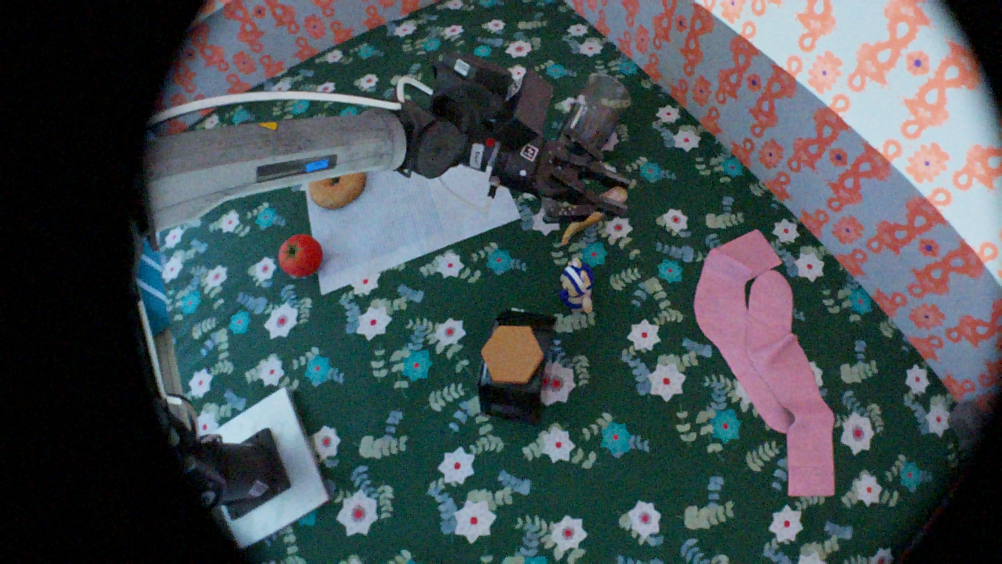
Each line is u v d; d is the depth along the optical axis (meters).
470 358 0.482
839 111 0.429
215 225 0.558
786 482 0.424
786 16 0.420
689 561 0.391
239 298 0.509
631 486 0.424
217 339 0.483
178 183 0.189
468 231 0.557
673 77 0.645
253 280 0.521
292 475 0.406
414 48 0.726
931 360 0.473
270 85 0.690
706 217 0.572
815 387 0.468
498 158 0.425
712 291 0.521
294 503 0.393
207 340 0.481
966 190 0.341
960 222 0.362
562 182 0.458
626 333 0.498
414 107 0.358
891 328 0.502
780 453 0.438
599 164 0.493
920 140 0.362
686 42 0.577
